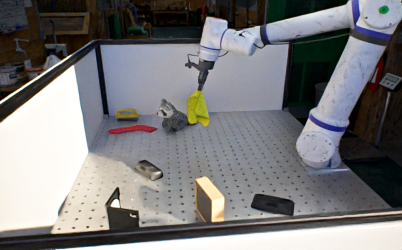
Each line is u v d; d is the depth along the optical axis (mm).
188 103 1603
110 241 380
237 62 2245
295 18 1420
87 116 1795
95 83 2038
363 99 3667
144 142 1887
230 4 10682
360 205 1325
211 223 410
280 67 2296
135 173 1560
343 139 3487
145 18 16530
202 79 1525
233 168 1606
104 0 7925
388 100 3135
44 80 1105
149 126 2094
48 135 1200
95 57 2075
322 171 1574
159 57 2169
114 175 1542
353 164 3148
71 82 1523
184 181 1494
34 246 372
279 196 1384
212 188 1185
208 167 1615
